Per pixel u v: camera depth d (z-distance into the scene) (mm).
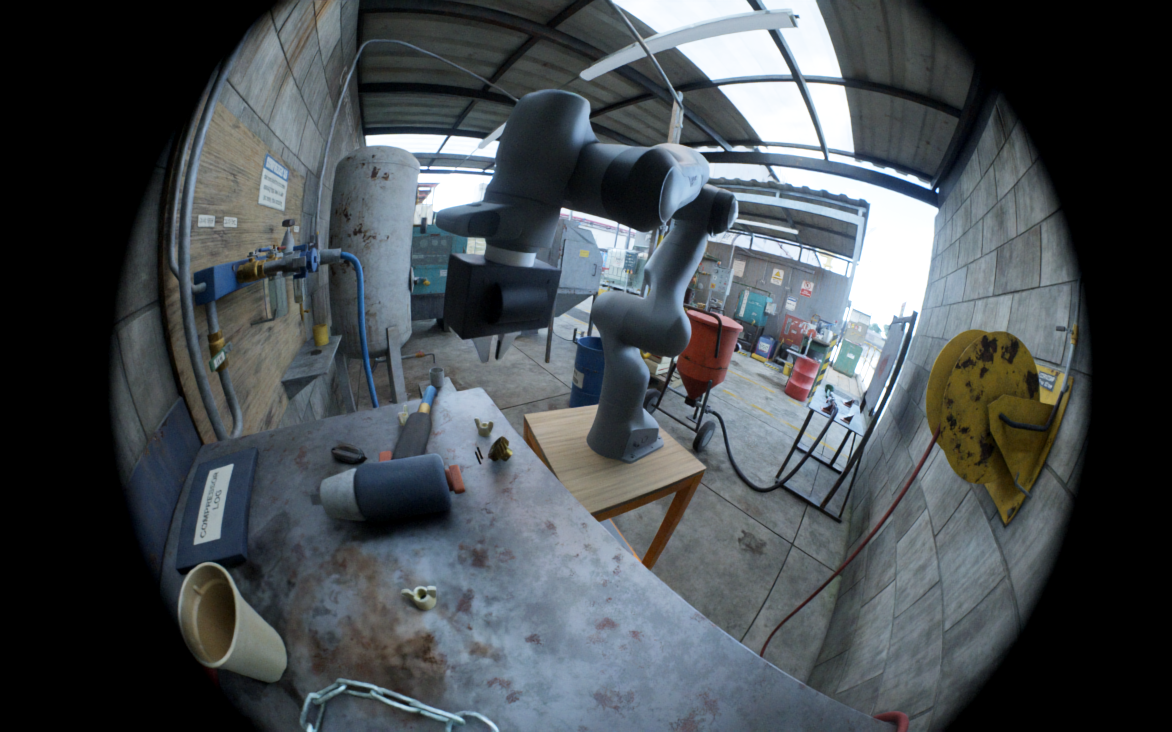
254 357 397
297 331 781
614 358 632
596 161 245
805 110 1171
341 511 184
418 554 210
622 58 981
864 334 5358
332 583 137
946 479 464
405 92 1129
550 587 218
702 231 574
